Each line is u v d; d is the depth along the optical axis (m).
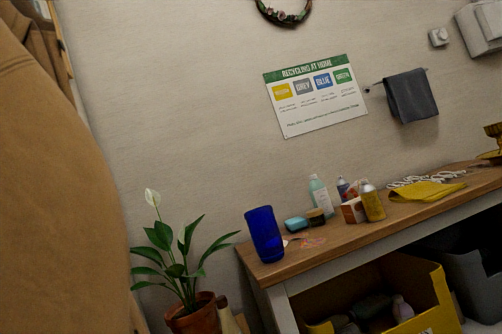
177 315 0.785
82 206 0.304
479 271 0.749
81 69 0.993
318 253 0.633
